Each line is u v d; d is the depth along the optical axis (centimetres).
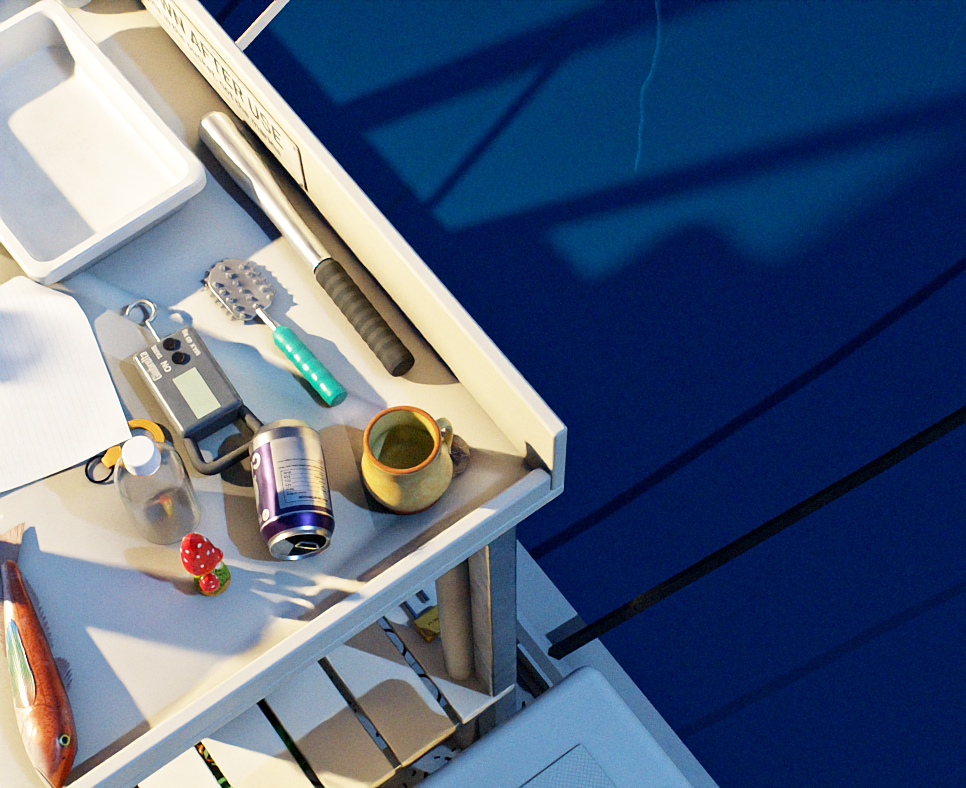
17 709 137.7
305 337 158.0
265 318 157.6
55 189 166.7
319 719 199.9
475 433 152.5
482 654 190.6
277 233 163.7
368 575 146.2
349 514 149.0
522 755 166.5
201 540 138.3
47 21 172.2
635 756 166.1
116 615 145.1
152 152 167.7
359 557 147.0
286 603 145.1
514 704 208.8
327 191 157.1
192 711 137.1
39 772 135.8
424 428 146.1
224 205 165.5
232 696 138.0
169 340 154.5
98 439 152.9
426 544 143.6
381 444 149.9
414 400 154.4
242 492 150.4
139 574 146.9
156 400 154.0
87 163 168.2
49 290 158.5
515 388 142.2
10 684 139.3
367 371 156.0
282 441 145.2
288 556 145.9
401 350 153.8
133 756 135.4
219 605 145.2
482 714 204.5
